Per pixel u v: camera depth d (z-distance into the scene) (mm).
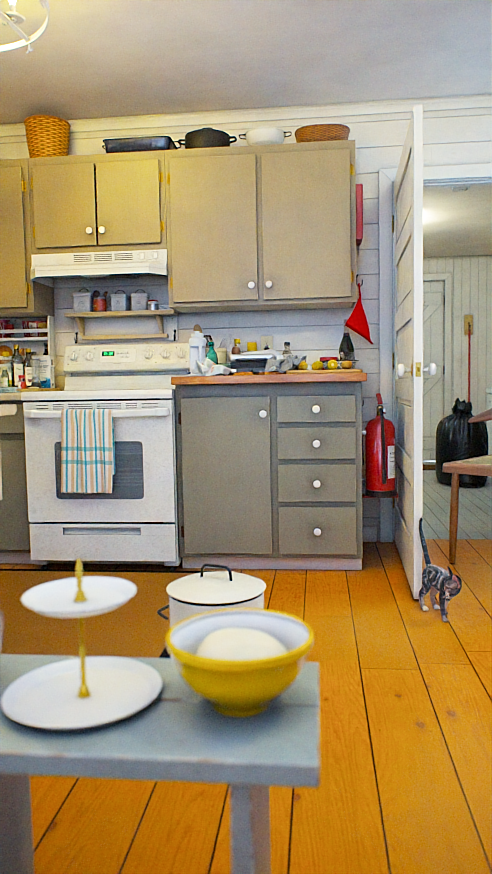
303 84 3535
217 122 3874
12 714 895
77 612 874
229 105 3785
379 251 3828
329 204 3544
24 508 3509
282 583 3180
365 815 1471
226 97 3678
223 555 3380
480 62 3326
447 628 2567
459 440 5857
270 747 818
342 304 3706
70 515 3401
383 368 3875
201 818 1472
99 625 2652
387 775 1619
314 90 3610
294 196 3559
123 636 2531
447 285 7581
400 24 2957
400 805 1504
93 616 2756
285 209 3569
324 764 1670
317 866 1319
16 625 2669
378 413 3359
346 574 3314
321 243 3563
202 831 1429
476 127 3738
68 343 4077
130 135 3944
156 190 3633
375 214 3831
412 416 2885
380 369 3877
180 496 3380
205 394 3326
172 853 1364
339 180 3529
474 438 5853
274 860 1338
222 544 3356
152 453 3331
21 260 3741
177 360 3845
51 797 1557
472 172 3742
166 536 3361
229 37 3041
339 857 1343
